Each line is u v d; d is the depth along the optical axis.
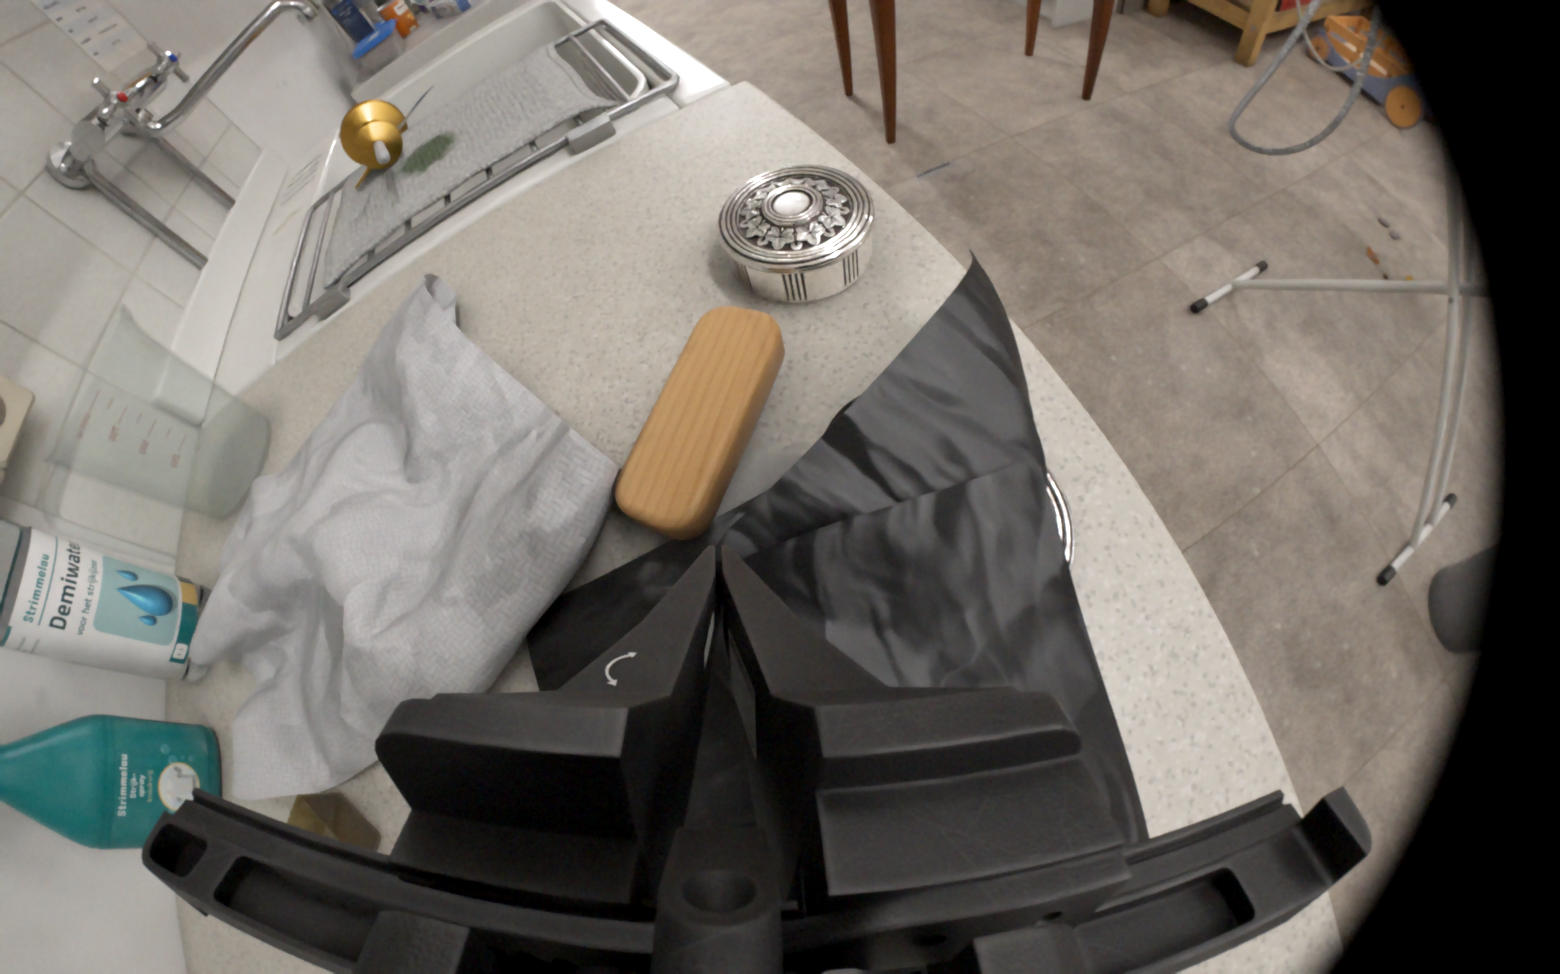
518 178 0.377
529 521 0.185
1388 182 0.628
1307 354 0.695
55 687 0.225
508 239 0.342
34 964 0.116
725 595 0.104
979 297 0.134
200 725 0.259
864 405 0.134
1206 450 0.765
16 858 0.145
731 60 1.973
